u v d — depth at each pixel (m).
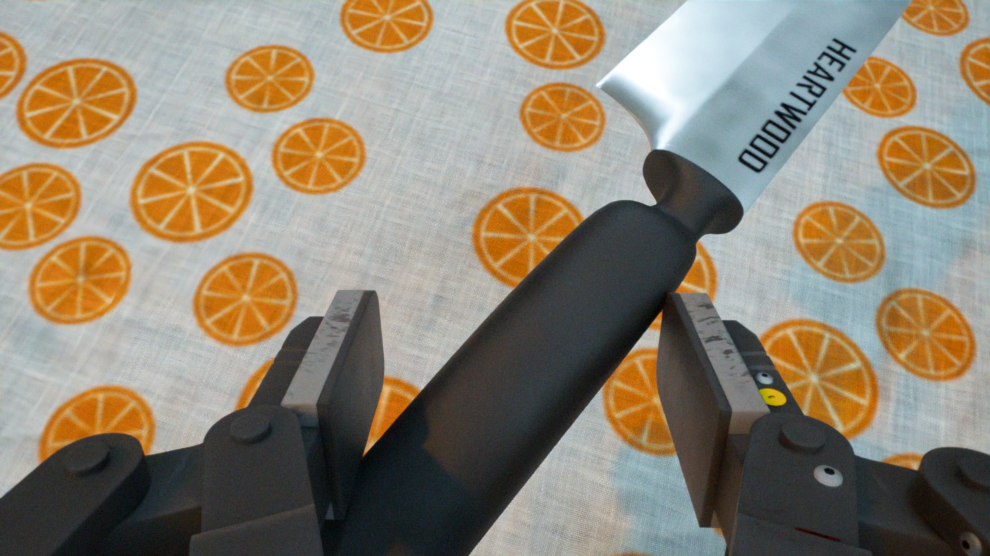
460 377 0.116
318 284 0.264
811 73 0.147
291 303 0.260
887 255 0.285
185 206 0.275
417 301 0.264
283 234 0.273
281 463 0.082
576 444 0.244
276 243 0.271
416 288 0.266
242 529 0.067
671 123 0.144
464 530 0.108
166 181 0.280
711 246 0.282
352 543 0.106
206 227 0.272
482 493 0.109
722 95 0.146
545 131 0.302
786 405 0.099
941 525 0.076
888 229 0.291
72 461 0.081
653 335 0.263
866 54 0.149
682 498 0.238
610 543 0.230
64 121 0.290
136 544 0.082
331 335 0.110
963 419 0.256
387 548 0.105
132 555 0.083
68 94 0.296
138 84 0.300
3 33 0.308
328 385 0.098
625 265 0.122
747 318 0.269
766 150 0.141
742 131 0.142
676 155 0.132
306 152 0.290
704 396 0.099
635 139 0.303
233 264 0.266
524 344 0.117
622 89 0.148
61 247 0.265
